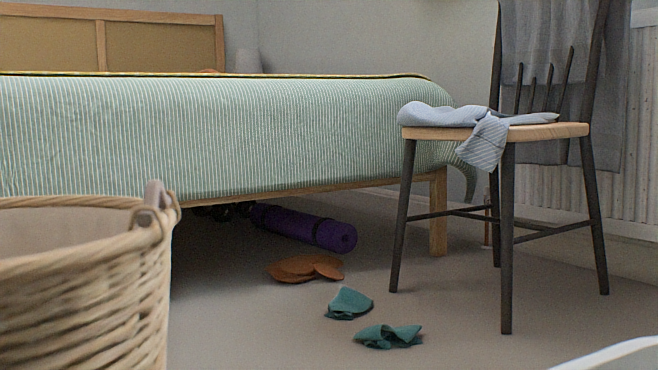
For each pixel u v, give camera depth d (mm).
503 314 1301
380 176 1787
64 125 1331
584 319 1384
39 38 3060
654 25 1483
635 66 1536
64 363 516
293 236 2234
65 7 3096
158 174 1442
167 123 1448
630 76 1549
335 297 1488
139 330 635
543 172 1814
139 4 3341
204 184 1504
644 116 1526
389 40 2571
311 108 1649
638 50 1529
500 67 1711
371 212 2780
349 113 1714
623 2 1479
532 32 1643
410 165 1556
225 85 1547
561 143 1644
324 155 1680
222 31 3542
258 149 1576
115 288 554
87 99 1358
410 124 1469
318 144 1669
